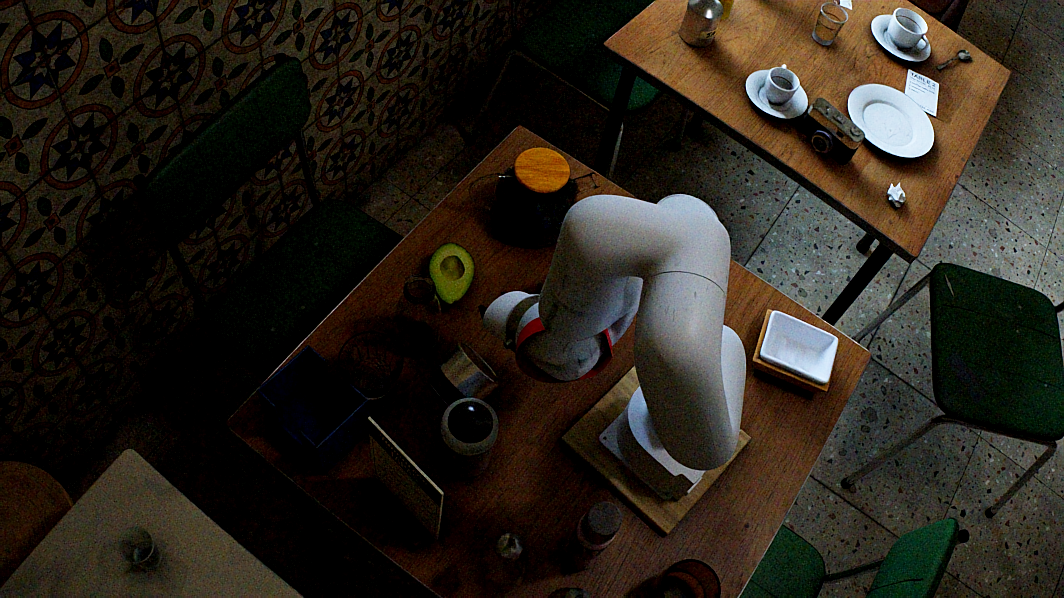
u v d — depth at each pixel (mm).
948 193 1531
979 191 2574
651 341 762
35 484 1345
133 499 1083
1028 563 1939
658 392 794
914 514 1985
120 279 1591
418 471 935
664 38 1639
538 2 2488
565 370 998
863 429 2092
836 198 1484
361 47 1851
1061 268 2459
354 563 1792
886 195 1505
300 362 1121
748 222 2381
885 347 2225
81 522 1055
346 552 1803
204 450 1876
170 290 1768
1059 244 2510
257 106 1383
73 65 1176
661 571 1117
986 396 1654
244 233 1898
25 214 1262
